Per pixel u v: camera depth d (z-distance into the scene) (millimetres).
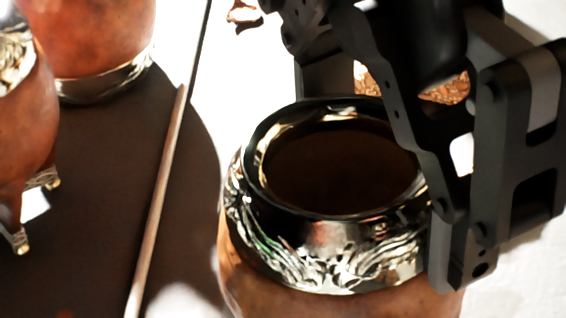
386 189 393
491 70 248
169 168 510
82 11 512
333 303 324
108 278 461
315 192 398
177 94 554
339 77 373
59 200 503
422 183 324
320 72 367
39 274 465
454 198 293
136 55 547
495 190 268
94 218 491
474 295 439
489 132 260
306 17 325
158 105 556
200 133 536
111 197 502
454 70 293
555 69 251
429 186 302
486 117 258
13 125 423
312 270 319
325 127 364
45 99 439
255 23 612
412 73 288
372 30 281
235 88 564
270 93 558
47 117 442
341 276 318
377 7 283
